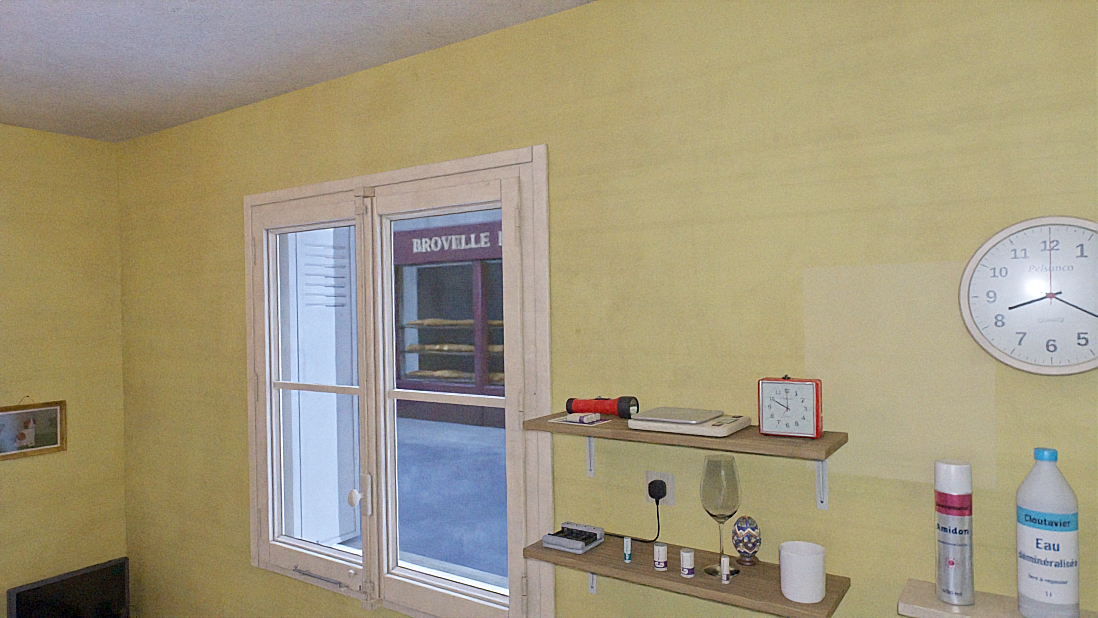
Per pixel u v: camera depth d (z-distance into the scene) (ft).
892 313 4.327
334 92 7.209
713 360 4.976
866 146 4.397
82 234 9.393
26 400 8.846
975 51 4.065
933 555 4.220
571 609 5.674
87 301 9.433
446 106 6.354
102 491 9.556
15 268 8.767
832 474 4.537
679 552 4.983
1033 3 3.908
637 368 5.312
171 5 5.412
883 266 4.352
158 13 5.552
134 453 9.632
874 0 4.360
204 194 8.578
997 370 4.026
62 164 9.208
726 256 4.912
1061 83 3.842
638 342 5.305
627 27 5.320
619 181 5.377
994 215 4.024
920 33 4.221
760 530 4.804
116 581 9.045
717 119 4.935
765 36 4.740
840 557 4.517
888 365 4.344
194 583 8.825
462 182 6.217
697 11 5.007
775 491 4.744
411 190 6.569
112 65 6.698
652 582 4.541
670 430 4.521
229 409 8.342
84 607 8.737
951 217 4.144
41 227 9.004
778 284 4.714
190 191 8.753
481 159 6.067
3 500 8.636
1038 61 3.898
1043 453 3.694
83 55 6.426
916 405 4.260
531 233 5.805
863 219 4.413
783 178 4.686
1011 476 3.995
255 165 7.986
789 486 4.691
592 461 5.534
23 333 8.829
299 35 6.048
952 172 4.138
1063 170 3.842
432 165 6.389
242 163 8.127
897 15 4.289
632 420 4.691
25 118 8.452
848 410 4.477
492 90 6.056
